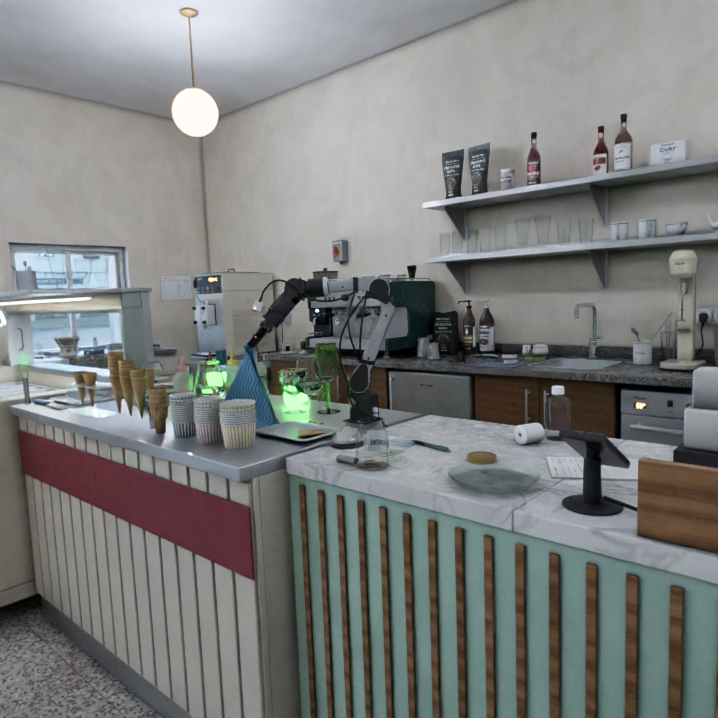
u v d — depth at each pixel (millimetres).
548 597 1006
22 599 2617
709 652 846
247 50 3842
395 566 1232
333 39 3727
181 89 4497
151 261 5124
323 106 4381
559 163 3257
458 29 3580
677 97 2844
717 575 821
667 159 2754
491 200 3387
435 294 3894
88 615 2104
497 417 3004
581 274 3241
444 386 3186
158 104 4815
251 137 4961
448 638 1159
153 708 1870
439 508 1130
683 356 2680
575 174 3206
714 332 2714
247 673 1463
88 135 4680
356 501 1288
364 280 1743
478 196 3332
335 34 3657
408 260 4011
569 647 989
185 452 1508
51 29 3448
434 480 1205
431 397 3251
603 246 2906
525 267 3454
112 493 1852
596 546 932
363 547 1279
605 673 952
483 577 1089
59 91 4441
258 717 1451
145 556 1767
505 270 3541
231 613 1483
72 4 3173
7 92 4243
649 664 904
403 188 3976
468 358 3395
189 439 1650
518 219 3452
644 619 902
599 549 929
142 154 5021
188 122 3274
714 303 2832
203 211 5489
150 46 3726
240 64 4065
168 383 2824
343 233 4382
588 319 3241
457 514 1103
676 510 859
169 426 1835
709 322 2828
